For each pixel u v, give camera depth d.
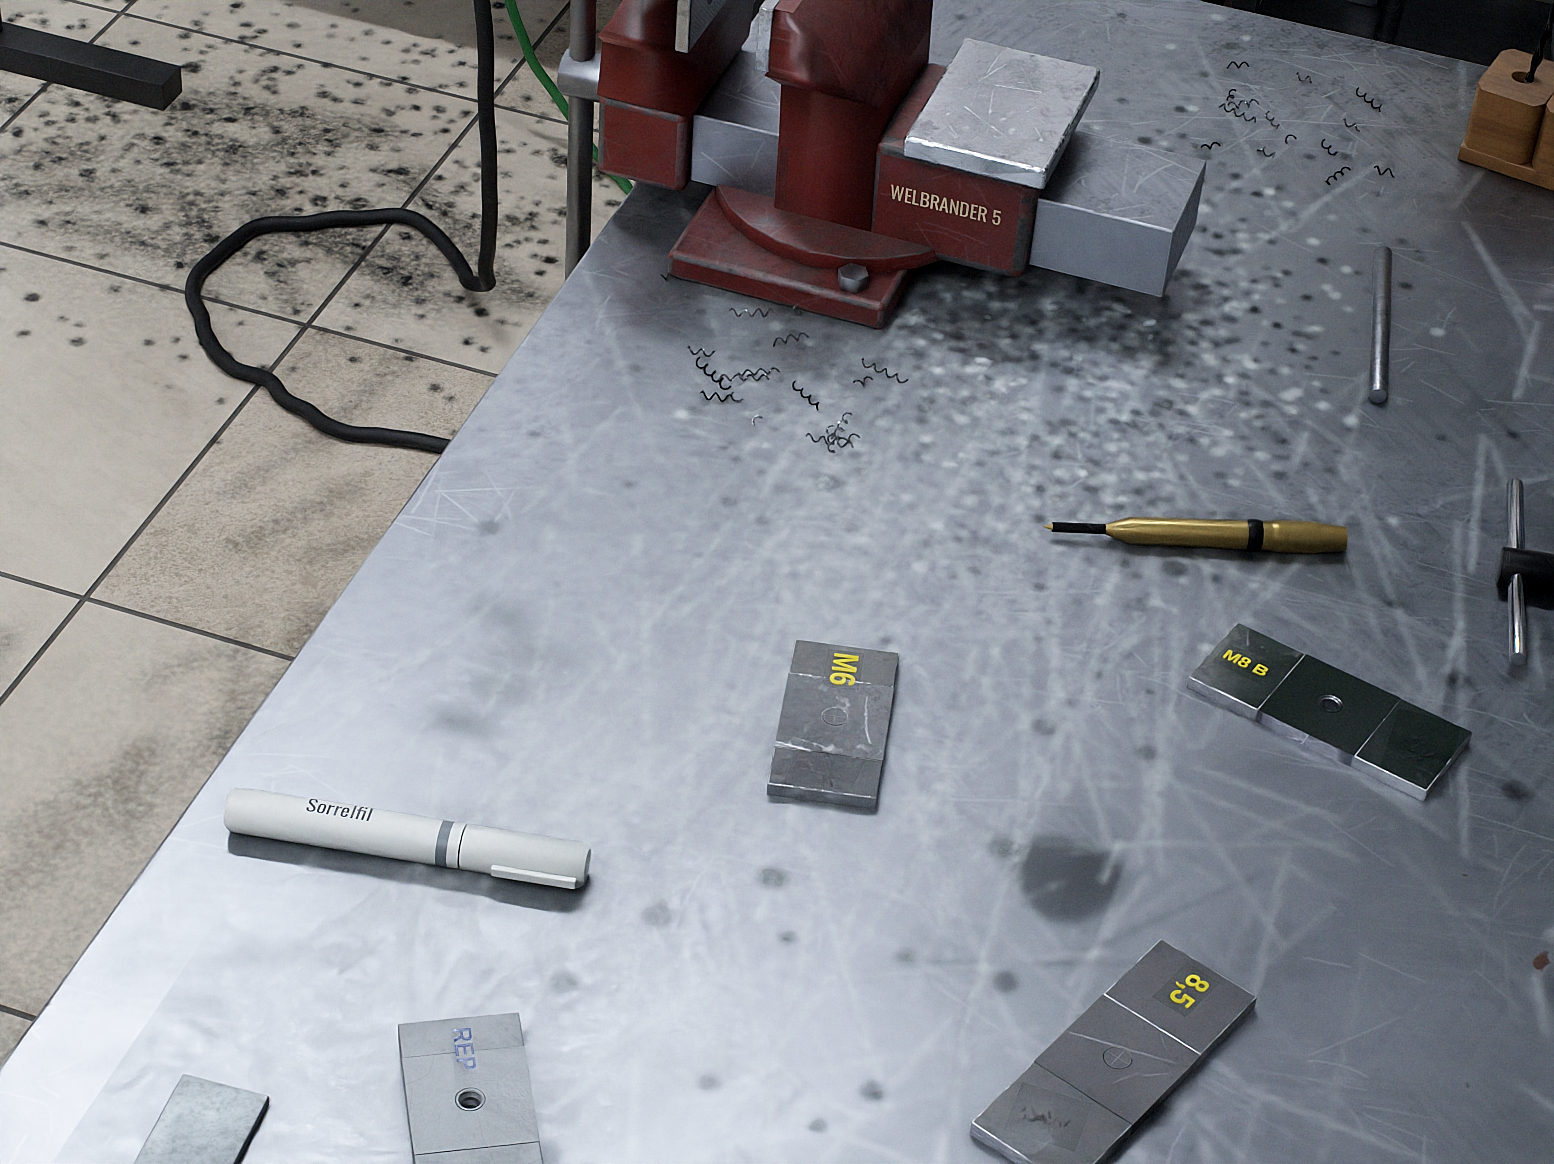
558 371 1.320
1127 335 1.364
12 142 3.031
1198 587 1.239
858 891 1.103
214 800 1.118
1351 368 1.356
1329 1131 1.034
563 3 3.287
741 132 1.373
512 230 2.969
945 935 1.090
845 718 1.161
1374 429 1.324
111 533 2.604
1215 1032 1.056
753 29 1.538
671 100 1.366
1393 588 1.246
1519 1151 1.032
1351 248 1.425
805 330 1.353
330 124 3.088
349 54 3.187
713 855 1.112
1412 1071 1.056
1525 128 1.459
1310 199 1.454
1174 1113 1.036
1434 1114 1.042
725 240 1.376
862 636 1.205
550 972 1.066
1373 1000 1.079
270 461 2.687
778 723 1.166
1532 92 1.460
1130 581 1.239
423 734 1.150
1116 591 1.234
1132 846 1.128
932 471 1.284
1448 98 1.528
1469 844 1.139
